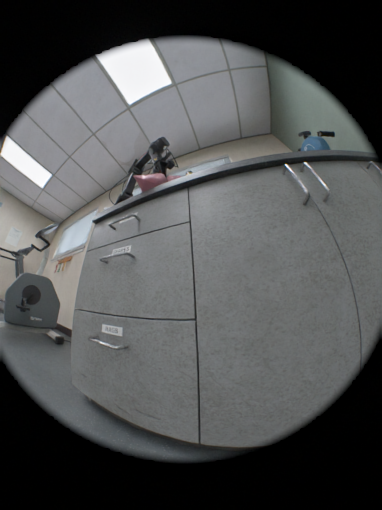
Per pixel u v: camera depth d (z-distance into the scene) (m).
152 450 0.124
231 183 0.367
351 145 0.348
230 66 0.628
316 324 0.163
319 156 0.268
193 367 0.212
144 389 0.216
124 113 1.083
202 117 1.207
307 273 0.206
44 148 1.136
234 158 1.292
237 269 0.265
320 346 0.143
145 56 0.525
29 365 0.318
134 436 0.168
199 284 0.282
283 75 0.475
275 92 0.739
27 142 0.917
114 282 0.375
